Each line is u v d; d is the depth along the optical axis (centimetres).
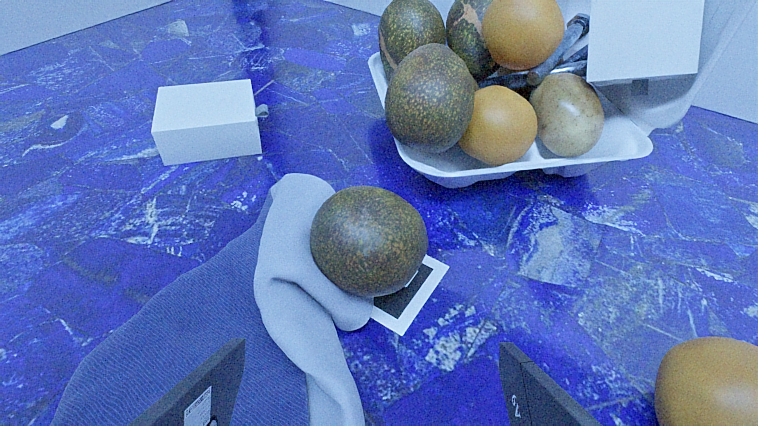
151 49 56.6
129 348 24.7
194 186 38.0
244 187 38.2
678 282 32.9
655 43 34.7
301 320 25.3
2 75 50.0
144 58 54.7
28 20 54.3
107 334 27.6
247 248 31.6
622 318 30.4
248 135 40.1
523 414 12.3
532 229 36.3
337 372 23.9
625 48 35.9
